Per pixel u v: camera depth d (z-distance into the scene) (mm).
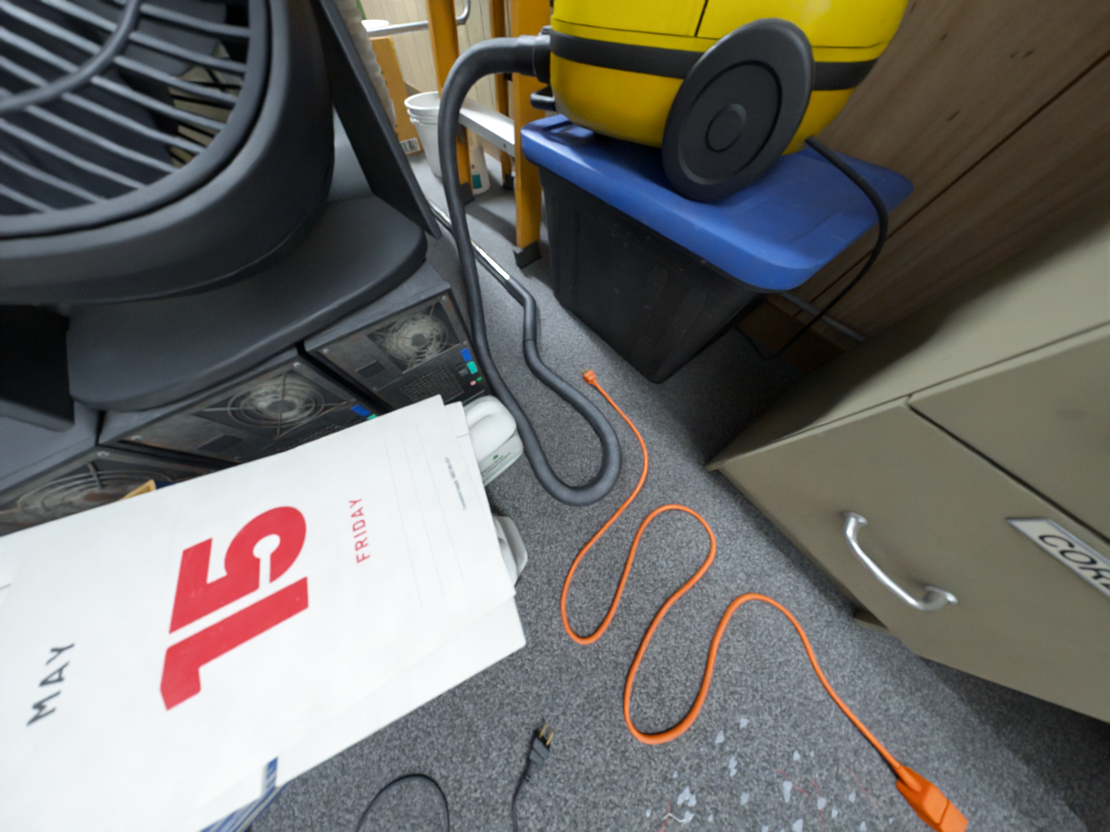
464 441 282
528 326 677
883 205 302
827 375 483
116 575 195
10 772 142
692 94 267
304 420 316
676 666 395
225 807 144
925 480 240
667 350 515
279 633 186
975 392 189
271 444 312
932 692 379
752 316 687
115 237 118
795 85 232
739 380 645
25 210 139
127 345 225
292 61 135
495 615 202
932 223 397
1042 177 314
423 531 230
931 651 321
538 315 753
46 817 135
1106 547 175
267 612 191
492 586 212
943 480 229
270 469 249
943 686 382
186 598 192
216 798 145
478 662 186
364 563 213
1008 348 186
